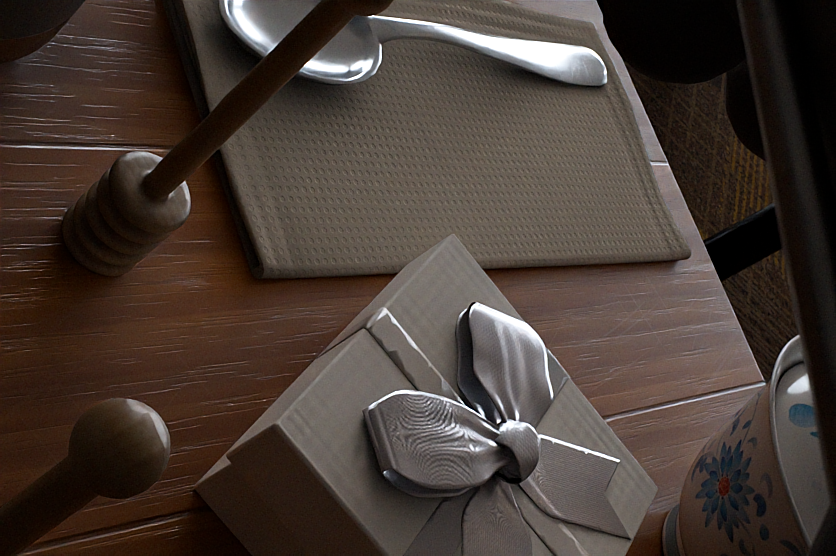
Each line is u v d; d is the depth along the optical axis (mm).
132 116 327
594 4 523
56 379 279
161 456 157
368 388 287
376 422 278
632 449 410
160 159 292
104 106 322
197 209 329
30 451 268
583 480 323
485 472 286
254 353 321
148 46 342
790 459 344
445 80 420
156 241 290
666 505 409
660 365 442
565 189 440
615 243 449
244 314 324
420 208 384
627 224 459
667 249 472
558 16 489
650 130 509
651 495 340
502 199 414
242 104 260
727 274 837
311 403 273
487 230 402
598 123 475
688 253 478
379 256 363
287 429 266
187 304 313
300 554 286
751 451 353
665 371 442
